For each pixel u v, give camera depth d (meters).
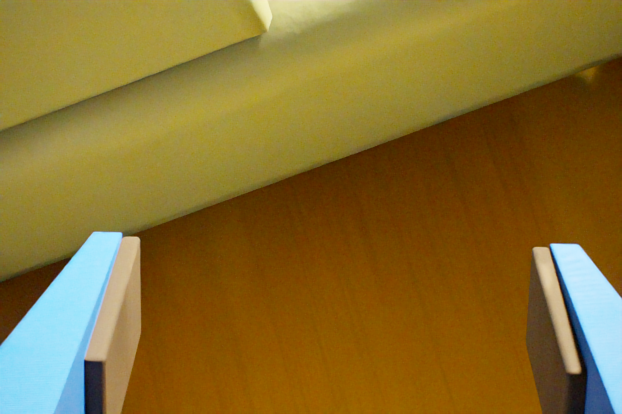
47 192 0.278
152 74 0.263
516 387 0.291
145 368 0.308
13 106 0.258
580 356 0.171
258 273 0.309
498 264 0.299
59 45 0.247
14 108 0.259
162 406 0.305
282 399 0.300
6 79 0.251
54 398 0.153
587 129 0.304
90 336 0.173
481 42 0.272
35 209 0.281
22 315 0.318
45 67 0.251
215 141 0.277
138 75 0.260
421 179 0.308
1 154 0.270
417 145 0.311
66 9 0.240
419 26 0.265
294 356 0.302
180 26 0.251
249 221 0.313
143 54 0.255
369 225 0.308
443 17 0.265
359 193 0.310
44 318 0.171
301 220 0.311
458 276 0.300
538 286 0.191
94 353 0.169
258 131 0.278
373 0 0.263
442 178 0.307
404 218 0.307
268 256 0.310
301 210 0.312
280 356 0.303
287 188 0.314
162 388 0.306
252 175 0.291
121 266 0.190
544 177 0.303
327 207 0.311
